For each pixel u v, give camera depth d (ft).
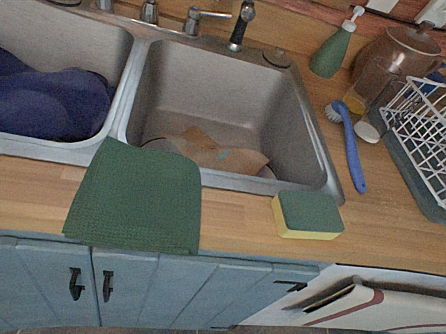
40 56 2.174
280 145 2.268
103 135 1.370
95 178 1.073
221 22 2.478
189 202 1.164
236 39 2.268
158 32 2.159
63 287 1.968
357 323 2.681
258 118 2.662
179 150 2.153
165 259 1.633
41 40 2.089
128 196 1.118
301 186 1.554
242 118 2.686
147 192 1.162
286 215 1.273
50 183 1.149
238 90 2.462
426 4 2.535
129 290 2.045
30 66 2.230
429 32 2.763
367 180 1.785
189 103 2.540
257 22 2.484
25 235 1.488
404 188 1.851
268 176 2.219
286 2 2.452
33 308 2.354
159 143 2.078
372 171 1.863
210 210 1.295
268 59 2.359
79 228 0.961
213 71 2.323
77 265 1.651
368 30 2.654
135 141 1.896
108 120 1.441
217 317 2.801
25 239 1.478
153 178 1.214
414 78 2.153
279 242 1.297
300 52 2.710
